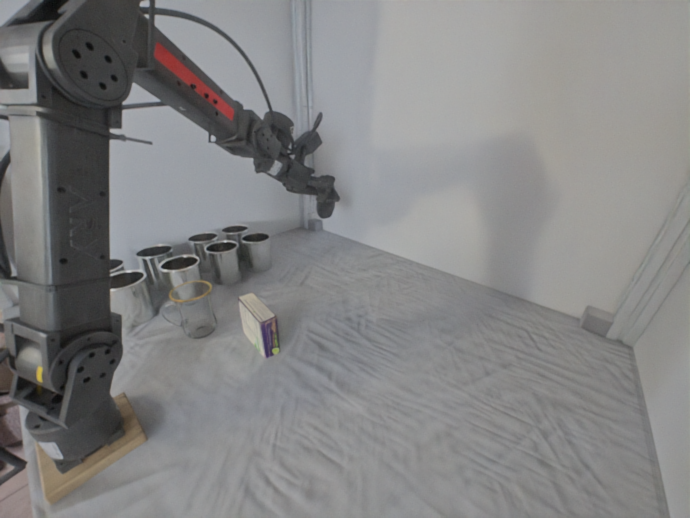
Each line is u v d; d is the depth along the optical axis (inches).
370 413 13.41
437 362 16.60
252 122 16.83
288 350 16.97
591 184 18.26
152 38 9.59
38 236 8.39
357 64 26.28
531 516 9.90
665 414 12.51
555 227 20.37
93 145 9.02
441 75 21.95
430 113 23.47
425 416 13.38
